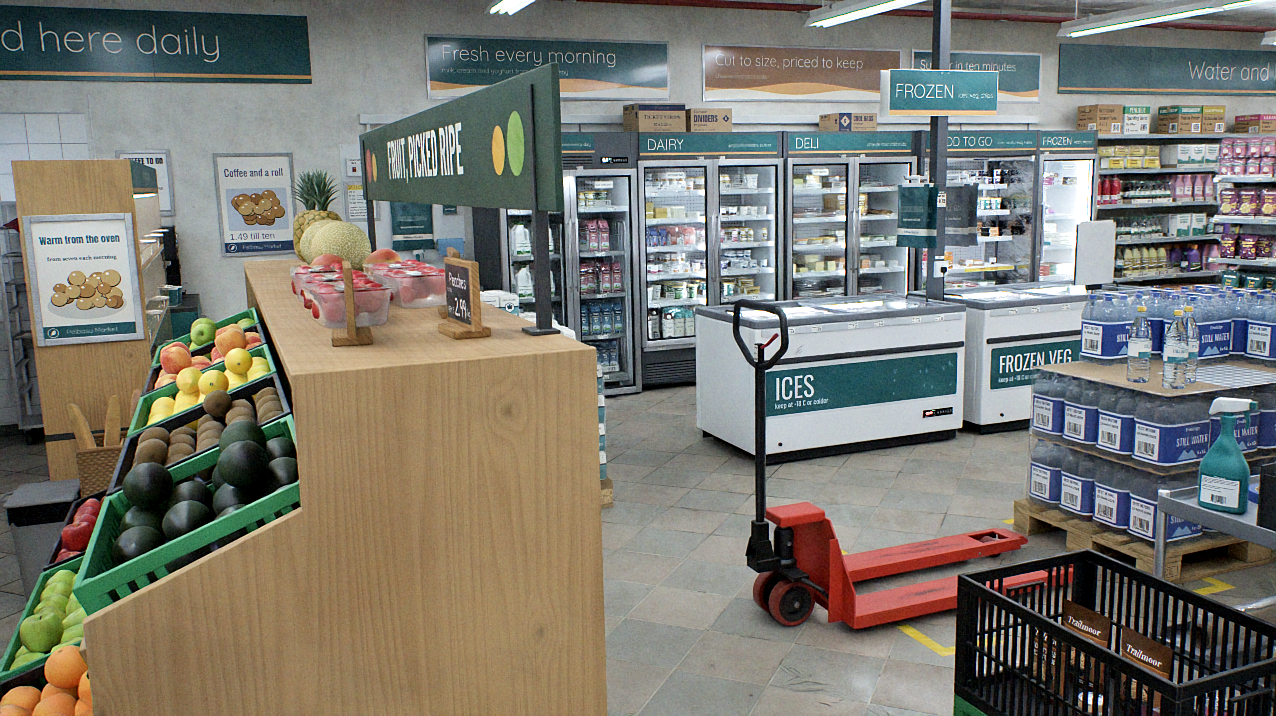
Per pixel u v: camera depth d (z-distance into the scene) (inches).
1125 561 174.40
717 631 151.11
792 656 142.64
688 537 190.95
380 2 304.30
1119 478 177.42
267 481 57.54
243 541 49.06
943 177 259.66
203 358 106.05
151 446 67.93
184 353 102.18
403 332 61.92
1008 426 262.91
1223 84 436.91
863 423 244.20
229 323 124.93
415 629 52.93
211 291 298.37
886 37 371.55
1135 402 171.02
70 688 74.56
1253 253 346.90
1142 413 168.46
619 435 268.68
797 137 331.27
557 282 329.85
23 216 167.90
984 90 260.19
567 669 56.59
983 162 389.68
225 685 49.71
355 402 50.08
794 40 357.73
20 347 279.57
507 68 320.90
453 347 55.78
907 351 245.35
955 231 263.50
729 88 350.53
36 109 275.28
